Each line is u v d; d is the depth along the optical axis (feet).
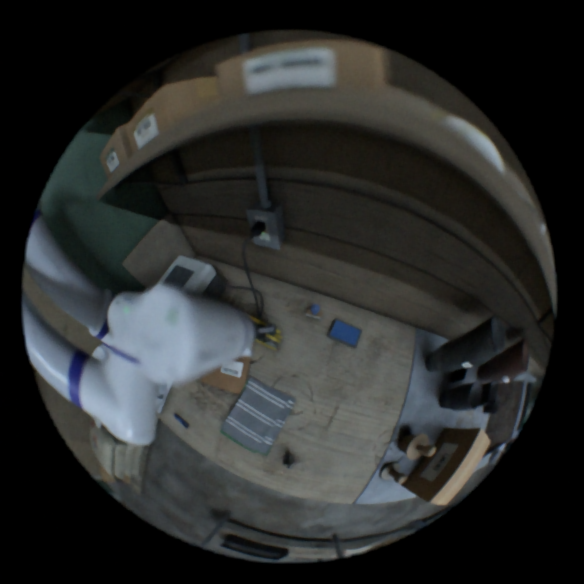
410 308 1.628
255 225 1.271
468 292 0.989
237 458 1.181
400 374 1.572
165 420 1.337
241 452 1.228
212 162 1.122
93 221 0.823
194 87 0.224
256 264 2.219
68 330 1.280
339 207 1.095
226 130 0.809
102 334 0.827
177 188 1.430
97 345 2.302
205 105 0.386
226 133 0.835
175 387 1.590
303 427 1.388
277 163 1.012
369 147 0.669
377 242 1.196
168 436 3.043
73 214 0.463
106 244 1.147
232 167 1.138
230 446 1.260
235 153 1.004
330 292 2.072
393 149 0.601
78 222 0.592
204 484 2.233
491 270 0.659
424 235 0.916
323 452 1.214
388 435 1.211
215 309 0.581
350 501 0.746
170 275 1.740
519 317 0.522
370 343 1.806
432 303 1.384
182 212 1.804
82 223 0.662
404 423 1.248
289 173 1.062
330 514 1.594
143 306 0.407
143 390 0.472
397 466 0.904
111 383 0.361
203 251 2.505
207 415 1.443
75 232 0.597
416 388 1.445
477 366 1.331
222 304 0.713
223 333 0.568
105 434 1.207
